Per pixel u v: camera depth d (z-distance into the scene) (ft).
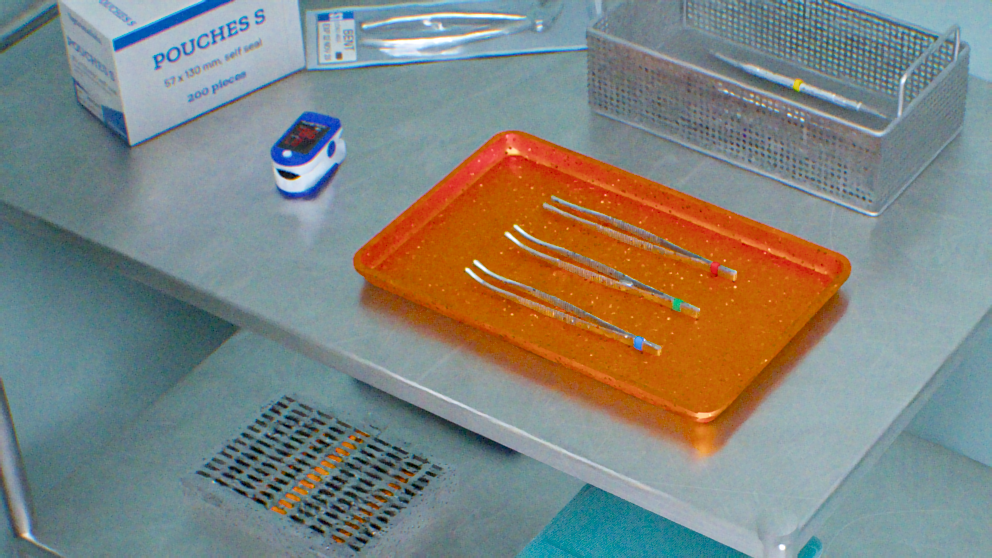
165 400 6.762
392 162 5.537
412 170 5.515
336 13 5.977
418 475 6.414
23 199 5.439
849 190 5.384
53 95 5.733
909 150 5.403
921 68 5.816
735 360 5.029
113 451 6.612
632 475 4.794
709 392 4.957
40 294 7.149
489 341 5.085
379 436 6.522
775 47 5.878
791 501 4.742
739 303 5.161
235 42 5.622
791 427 4.896
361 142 5.593
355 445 6.497
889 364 5.036
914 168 5.471
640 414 4.922
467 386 4.983
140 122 5.559
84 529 6.395
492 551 6.341
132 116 5.533
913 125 5.367
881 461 6.591
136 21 5.427
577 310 5.114
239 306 5.172
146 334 7.672
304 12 5.988
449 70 5.804
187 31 5.508
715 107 5.675
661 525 6.226
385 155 5.557
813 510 4.727
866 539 6.377
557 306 5.147
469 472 6.555
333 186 5.472
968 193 5.459
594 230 5.336
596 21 5.549
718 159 5.547
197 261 5.277
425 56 5.839
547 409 4.933
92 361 7.486
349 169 5.518
